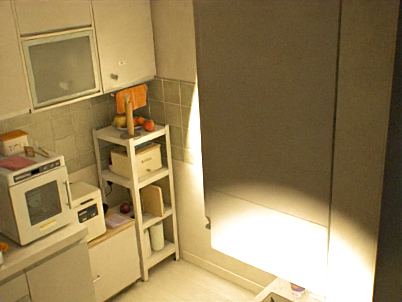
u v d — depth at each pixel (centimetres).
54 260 258.0
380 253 93.9
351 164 89.4
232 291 342.4
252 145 104.1
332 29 84.0
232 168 110.1
